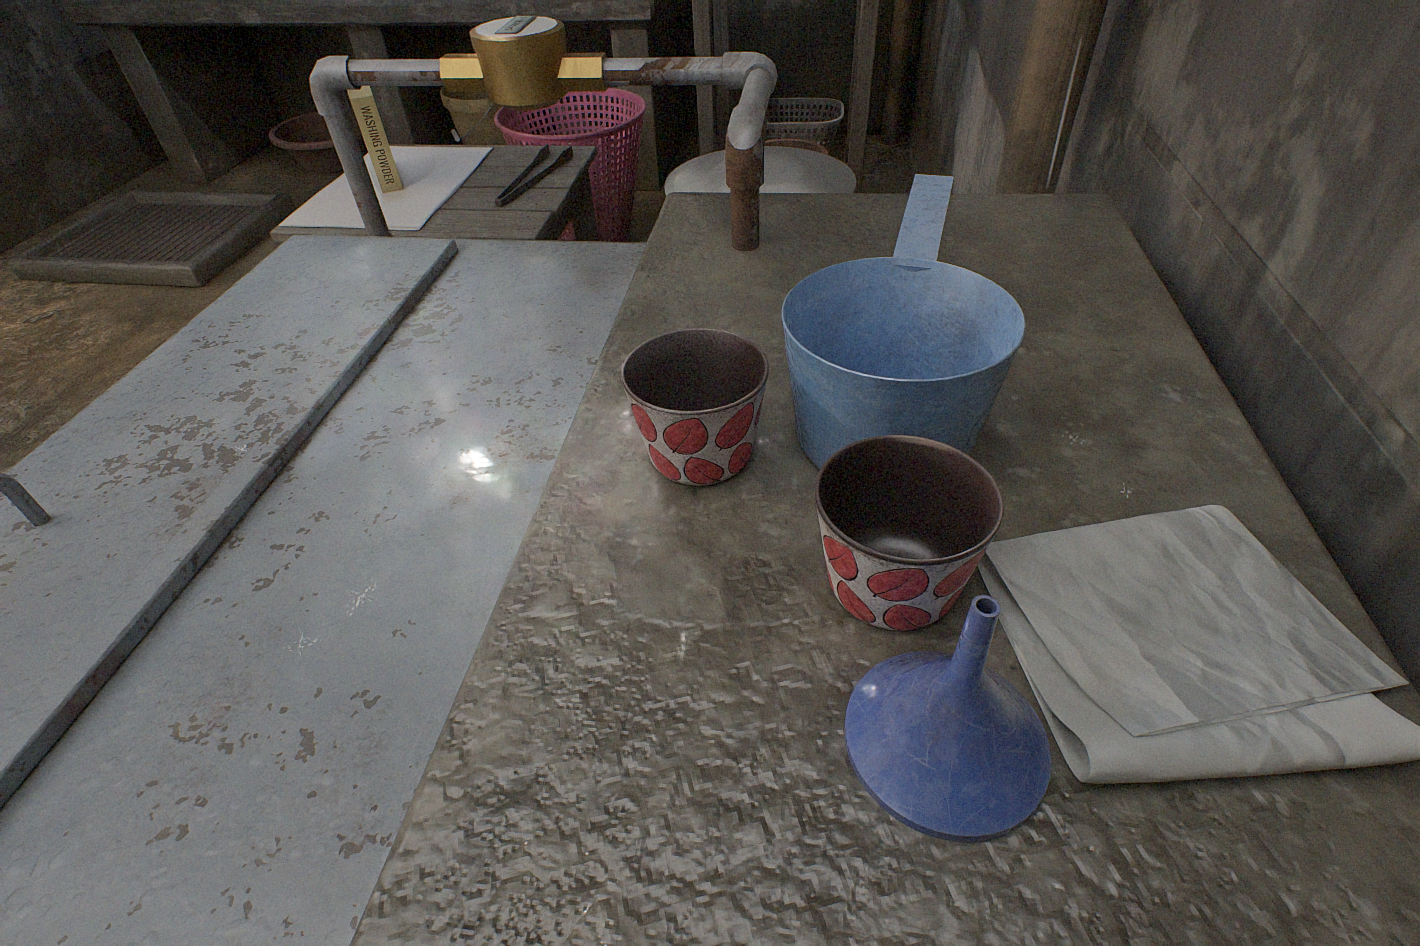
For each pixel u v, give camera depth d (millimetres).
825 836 326
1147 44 798
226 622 481
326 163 3004
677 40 2923
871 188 2712
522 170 1744
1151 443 500
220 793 399
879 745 335
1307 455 503
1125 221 740
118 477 590
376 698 435
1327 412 487
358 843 376
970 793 316
